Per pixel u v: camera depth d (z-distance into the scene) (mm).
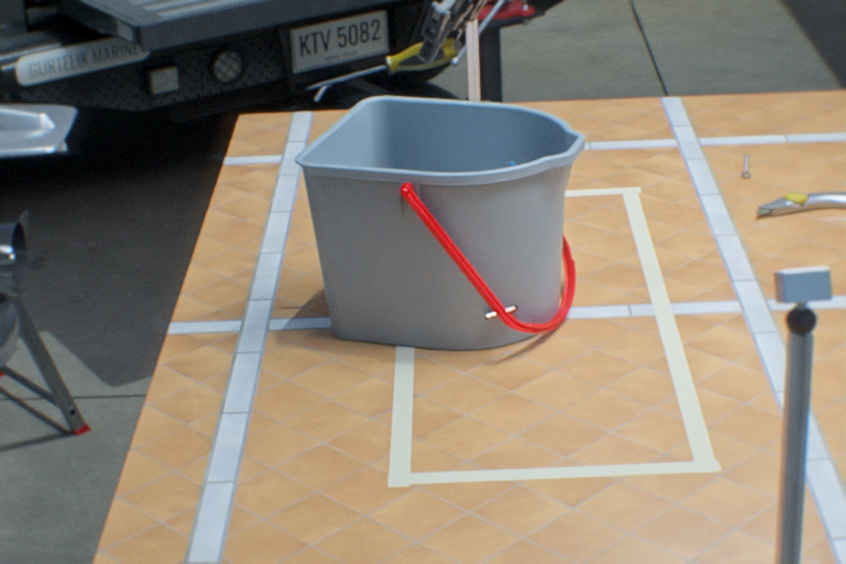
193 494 2011
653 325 2373
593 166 2963
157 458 2093
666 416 2132
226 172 3021
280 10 4032
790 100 3248
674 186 2858
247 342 2383
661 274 2530
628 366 2262
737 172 2905
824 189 2815
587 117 3206
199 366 2321
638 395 2187
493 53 4154
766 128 3106
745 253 2587
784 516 1500
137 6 4006
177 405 2219
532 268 2306
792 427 1464
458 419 2151
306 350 2352
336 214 2289
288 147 3128
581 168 2957
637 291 2479
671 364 2261
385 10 4746
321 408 2195
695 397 2174
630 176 2910
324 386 2251
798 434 1472
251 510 1972
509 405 2179
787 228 2670
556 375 2249
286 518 1953
